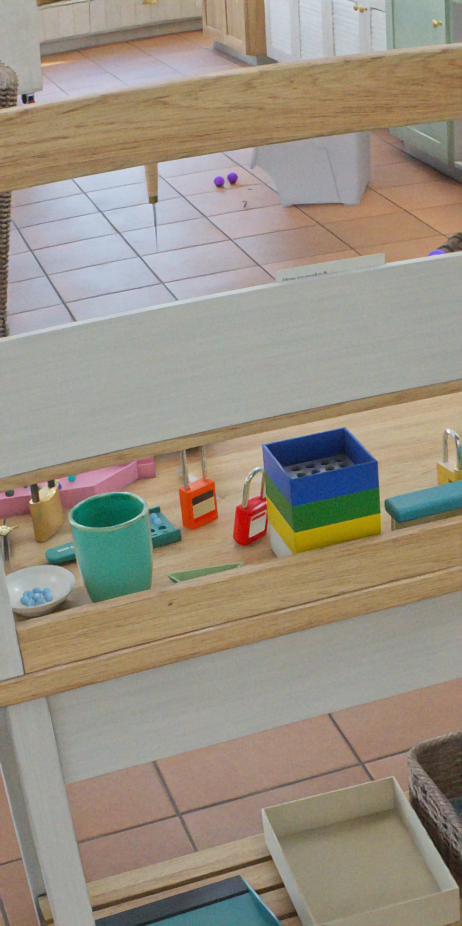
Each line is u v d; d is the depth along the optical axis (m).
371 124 1.270
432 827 2.135
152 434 1.340
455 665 1.658
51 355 1.259
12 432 1.280
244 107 1.213
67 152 1.169
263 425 1.384
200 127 1.207
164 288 4.669
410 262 1.359
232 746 2.665
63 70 8.099
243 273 4.758
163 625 1.449
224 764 2.623
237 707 1.565
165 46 8.515
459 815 2.044
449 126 5.426
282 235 5.085
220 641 1.484
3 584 1.350
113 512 1.505
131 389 1.308
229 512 1.668
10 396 1.262
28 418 1.280
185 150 1.212
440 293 1.388
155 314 1.281
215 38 8.089
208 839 2.458
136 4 8.679
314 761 2.626
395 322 1.385
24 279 4.832
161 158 1.207
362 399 1.414
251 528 1.593
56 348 1.258
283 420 1.390
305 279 1.327
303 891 2.078
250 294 1.309
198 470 1.757
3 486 1.303
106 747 1.521
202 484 1.626
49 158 1.165
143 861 2.414
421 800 2.138
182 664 1.509
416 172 5.733
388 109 1.268
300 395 1.383
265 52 7.662
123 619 1.426
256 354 1.343
